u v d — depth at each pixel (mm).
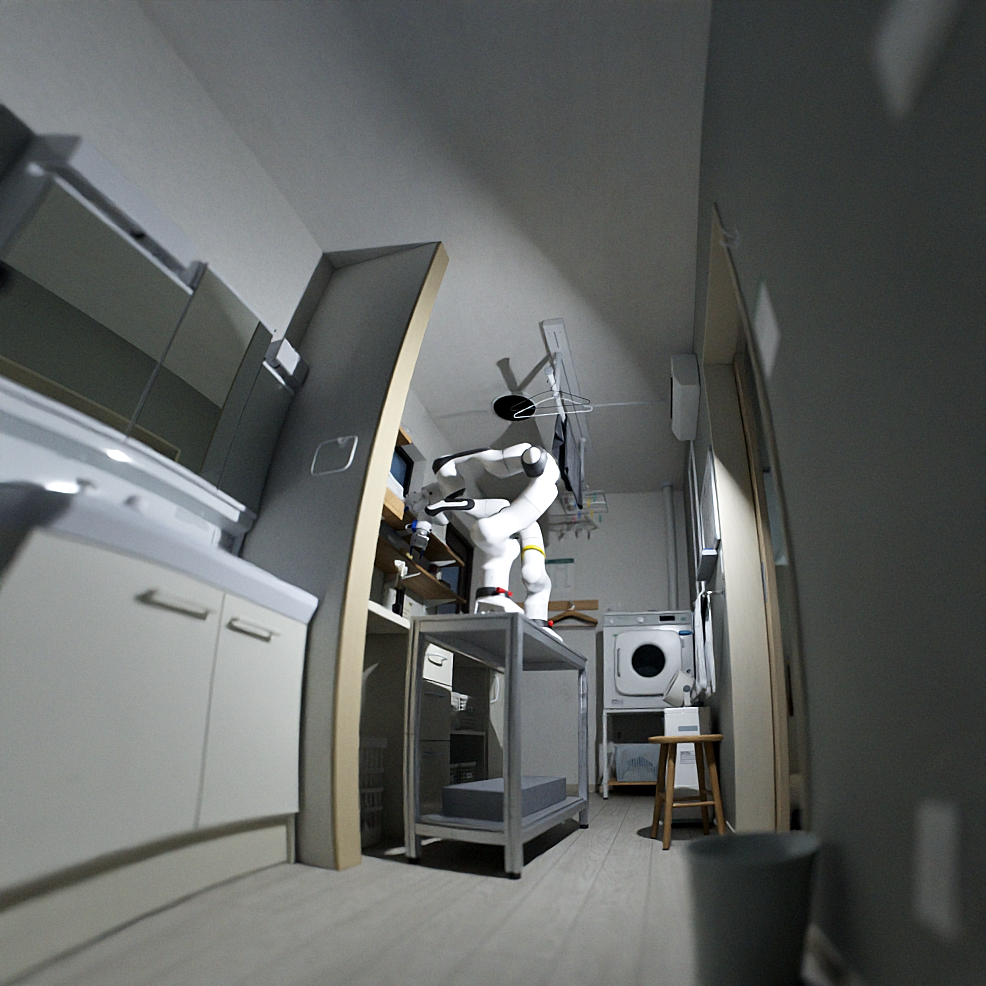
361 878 1099
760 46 717
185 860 811
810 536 827
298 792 1170
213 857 871
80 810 640
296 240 1593
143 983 582
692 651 3499
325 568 1379
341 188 1507
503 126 1358
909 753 463
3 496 622
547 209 1729
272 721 1108
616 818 2450
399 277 1770
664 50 1185
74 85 1018
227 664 958
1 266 690
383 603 2582
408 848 1349
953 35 301
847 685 665
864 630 604
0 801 575
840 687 694
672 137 1413
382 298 1736
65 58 1013
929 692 429
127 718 701
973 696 349
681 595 4130
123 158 1073
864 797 577
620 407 3223
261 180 1426
